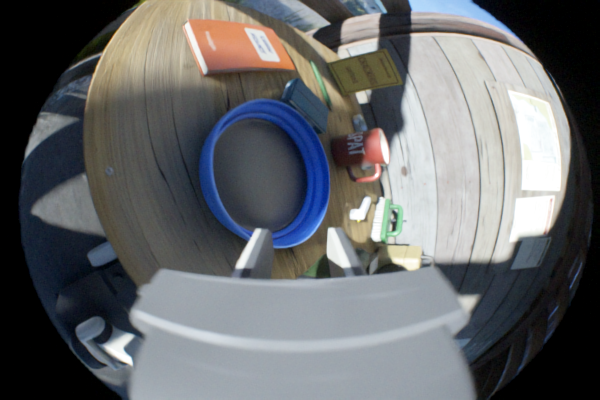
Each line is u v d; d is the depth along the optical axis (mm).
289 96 229
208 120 155
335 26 454
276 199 227
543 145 226
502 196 448
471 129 437
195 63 126
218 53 133
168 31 75
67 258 250
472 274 614
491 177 457
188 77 126
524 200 374
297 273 261
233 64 154
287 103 235
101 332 162
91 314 211
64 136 205
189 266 139
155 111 108
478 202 522
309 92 265
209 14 102
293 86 236
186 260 137
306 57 308
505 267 486
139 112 96
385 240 537
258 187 204
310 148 268
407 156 616
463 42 236
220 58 138
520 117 264
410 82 476
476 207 532
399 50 418
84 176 366
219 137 165
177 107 125
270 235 109
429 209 648
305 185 279
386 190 714
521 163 342
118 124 82
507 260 475
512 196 410
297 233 236
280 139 237
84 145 59
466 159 495
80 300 193
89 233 388
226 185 173
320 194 277
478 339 643
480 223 539
